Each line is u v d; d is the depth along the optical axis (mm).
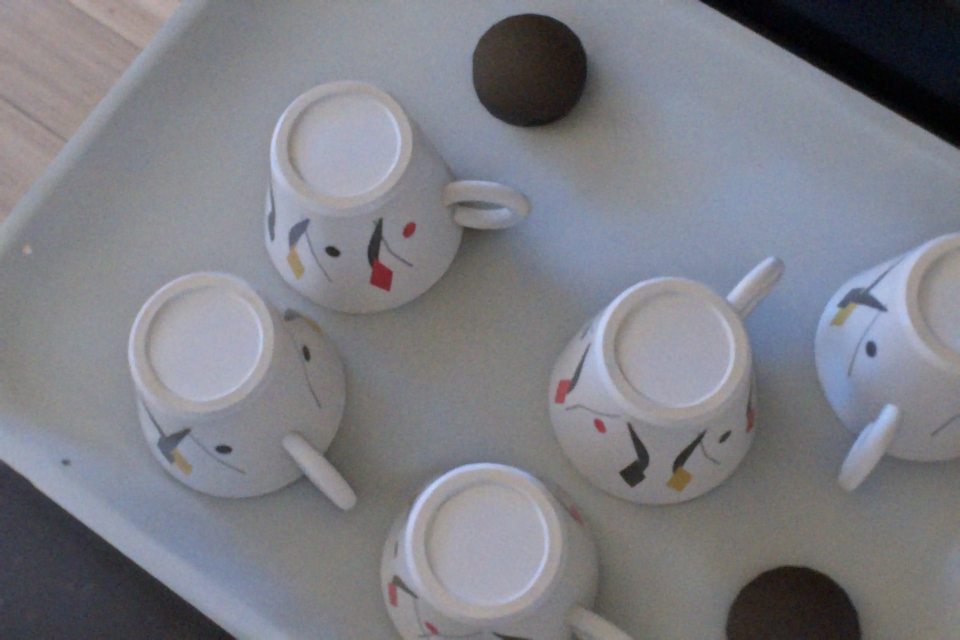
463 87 509
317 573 457
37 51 1568
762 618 438
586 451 450
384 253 452
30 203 479
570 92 494
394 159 433
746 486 463
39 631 522
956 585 445
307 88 510
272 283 487
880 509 460
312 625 443
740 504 461
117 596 526
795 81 490
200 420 411
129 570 528
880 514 459
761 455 466
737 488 463
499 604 391
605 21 512
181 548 447
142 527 447
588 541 441
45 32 1576
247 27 514
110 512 447
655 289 418
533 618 398
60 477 450
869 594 452
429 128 504
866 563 455
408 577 401
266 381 413
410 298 482
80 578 528
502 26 502
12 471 541
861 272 477
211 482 453
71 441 467
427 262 472
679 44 503
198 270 489
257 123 506
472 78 502
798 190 494
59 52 1568
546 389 474
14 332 480
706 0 547
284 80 511
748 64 495
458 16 517
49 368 479
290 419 436
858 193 494
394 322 482
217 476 448
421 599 399
